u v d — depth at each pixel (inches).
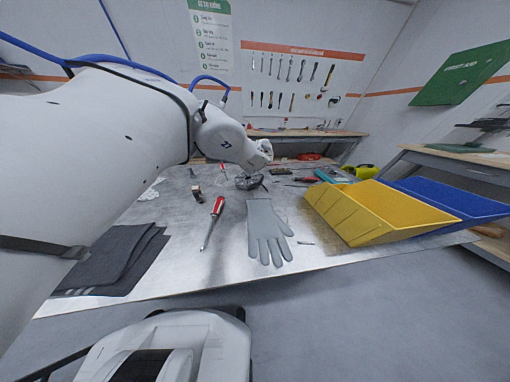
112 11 44.04
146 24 47.03
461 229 11.82
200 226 12.59
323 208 13.72
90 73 3.34
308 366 21.90
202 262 9.58
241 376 14.14
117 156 2.60
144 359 11.95
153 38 49.69
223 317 19.27
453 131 47.96
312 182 21.33
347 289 31.74
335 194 11.85
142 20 46.26
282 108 75.67
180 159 5.75
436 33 49.01
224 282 8.49
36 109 2.02
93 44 48.72
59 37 46.46
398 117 62.71
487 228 36.82
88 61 3.75
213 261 9.67
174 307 28.08
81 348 22.99
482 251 34.41
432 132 52.89
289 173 23.62
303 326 26.02
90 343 23.51
